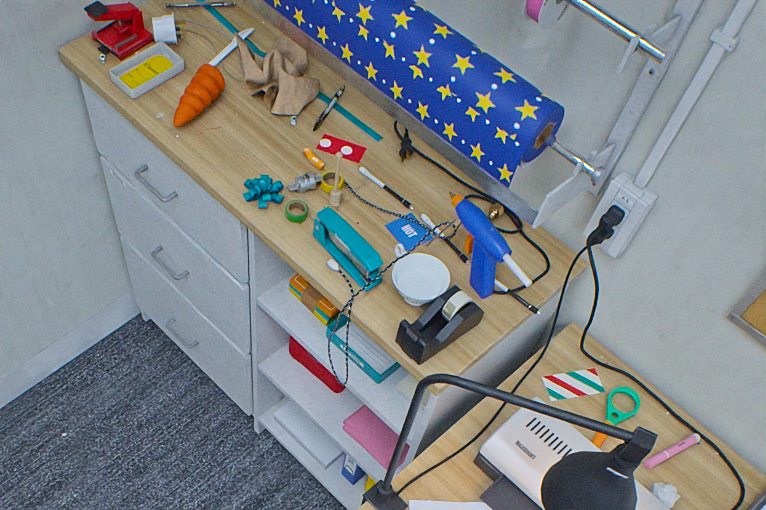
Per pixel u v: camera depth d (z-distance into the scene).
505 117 1.133
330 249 1.325
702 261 1.192
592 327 1.460
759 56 0.951
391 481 1.232
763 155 1.023
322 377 1.835
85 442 2.169
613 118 1.153
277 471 2.158
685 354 1.332
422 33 1.172
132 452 2.163
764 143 1.012
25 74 1.523
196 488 2.127
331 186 1.375
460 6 1.232
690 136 1.081
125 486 2.120
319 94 1.489
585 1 0.956
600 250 1.329
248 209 1.365
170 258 1.806
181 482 2.132
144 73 1.482
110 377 2.258
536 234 1.369
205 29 1.550
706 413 1.380
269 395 2.059
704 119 1.052
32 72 1.531
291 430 2.068
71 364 2.270
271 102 1.452
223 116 1.455
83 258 2.018
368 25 1.218
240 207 1.366
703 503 1.325
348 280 1.297
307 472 2.160
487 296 1.307
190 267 1.747
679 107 1.054
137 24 1.504
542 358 1.432
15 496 2.095
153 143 1.452
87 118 1.706
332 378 1.798
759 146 1.019
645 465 1.343
